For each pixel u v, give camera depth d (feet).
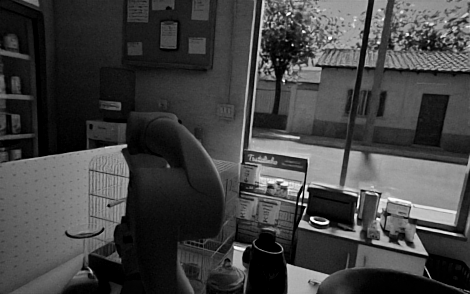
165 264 0.795
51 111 9.636
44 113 7.136
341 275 2.449
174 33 7.944
